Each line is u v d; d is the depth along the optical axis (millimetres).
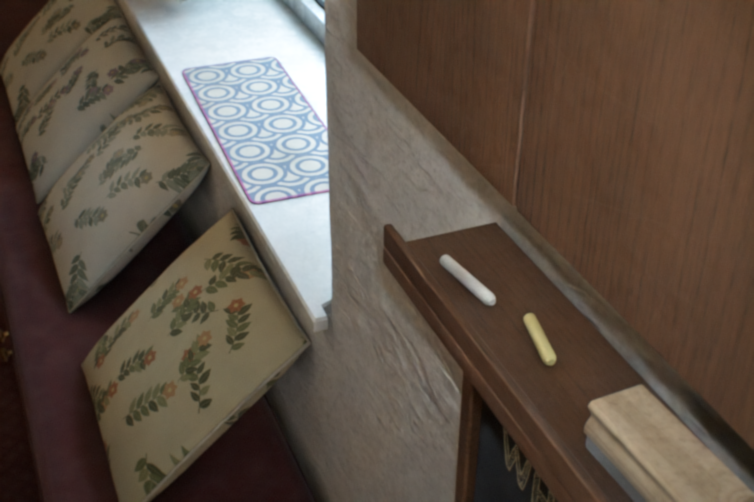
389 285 1289
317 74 2258
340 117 1327
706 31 457
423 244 926
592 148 562
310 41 2407
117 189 2242
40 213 2488
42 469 1867
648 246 532
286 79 2227
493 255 912
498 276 886
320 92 2184
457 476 1112
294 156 1948
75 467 1856
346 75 1270
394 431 1386
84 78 2645
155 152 2240
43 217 2442
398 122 1148
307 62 2310
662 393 768
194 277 1885
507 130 649
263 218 1776
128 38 2721
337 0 1249
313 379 1733
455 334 808
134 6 2585
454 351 817
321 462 1796
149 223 2198
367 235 1328
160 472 1737
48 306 2241
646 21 496
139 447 1754
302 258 1678
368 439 1507
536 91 606
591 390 767
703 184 481
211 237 1956
